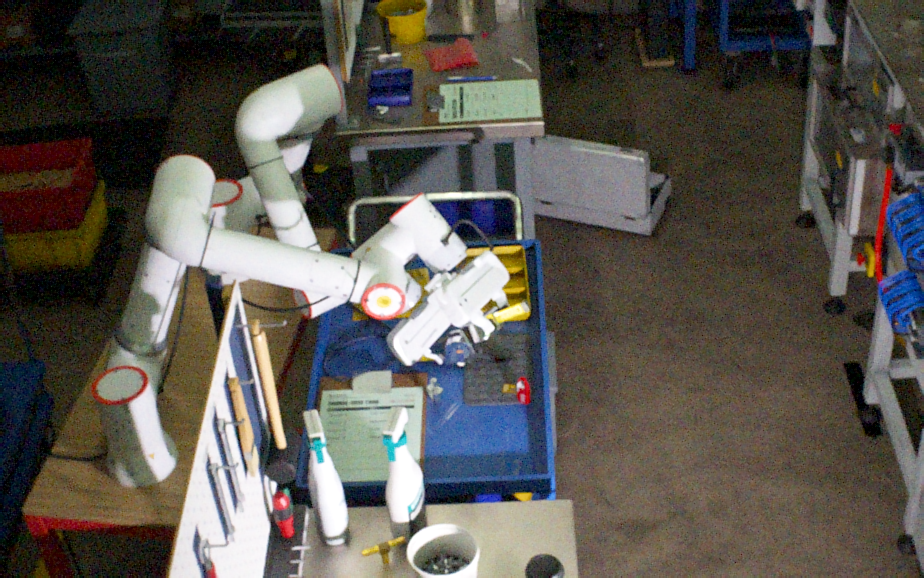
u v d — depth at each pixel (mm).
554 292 4446
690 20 5478
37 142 5471
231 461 1914
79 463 2688
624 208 4576
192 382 2882
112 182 5154
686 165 5037
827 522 3548
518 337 2928
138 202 5048
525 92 3689
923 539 3235
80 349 4334
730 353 4145
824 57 3920
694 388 4024
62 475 2660
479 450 2654
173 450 2671
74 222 4340
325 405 2781
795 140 5149
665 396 4003
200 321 3056
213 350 2968
